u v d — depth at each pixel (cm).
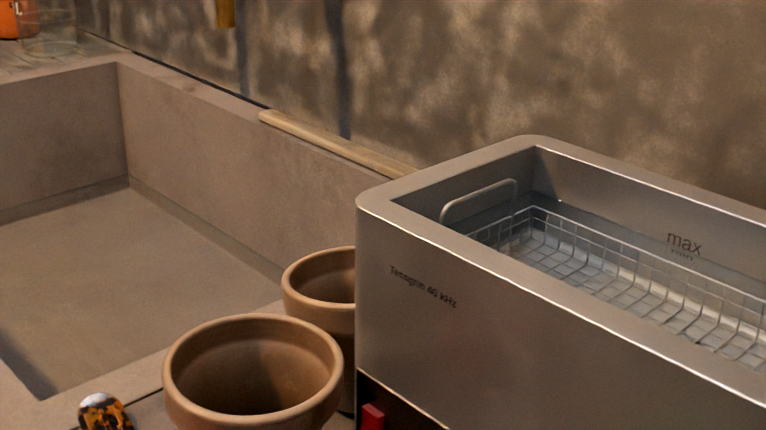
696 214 53.7
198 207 143.1
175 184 147.0
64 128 148.4
